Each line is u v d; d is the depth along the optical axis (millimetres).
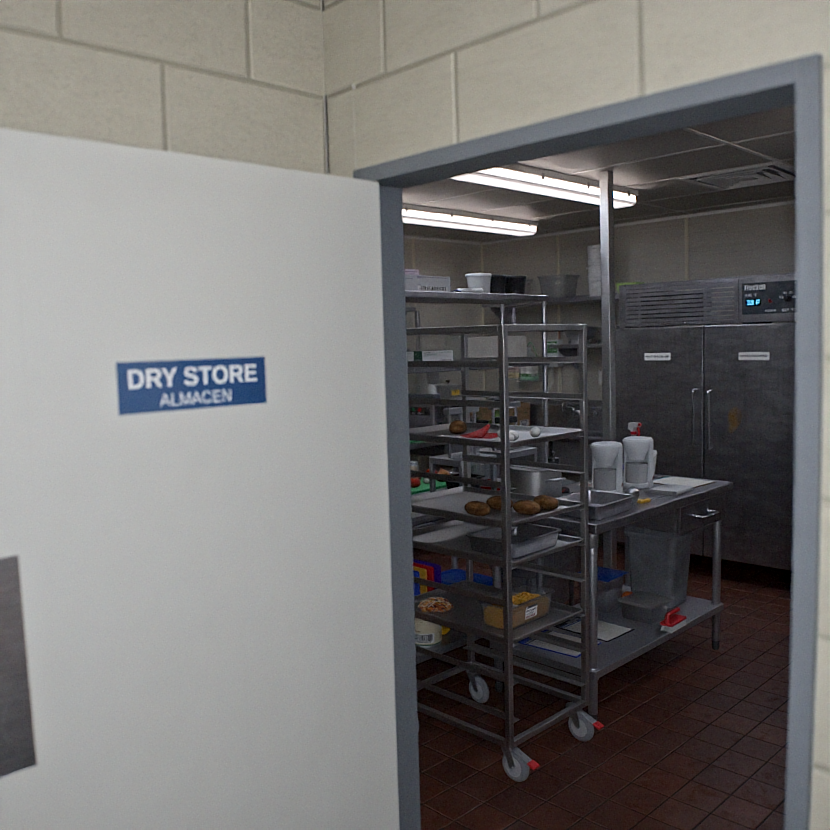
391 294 1874
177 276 1448
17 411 1267
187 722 1496
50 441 1305
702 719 3532
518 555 3127
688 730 3437
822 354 1149
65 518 1326
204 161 1474
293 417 1636
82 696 1356
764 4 1163
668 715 3585
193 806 1510
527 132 1473
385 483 1816
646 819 2800
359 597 1776
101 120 1525
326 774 1732
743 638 4468
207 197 1482
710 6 1221
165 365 1439
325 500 1701
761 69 1165
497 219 6166
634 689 3870
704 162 4417
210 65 1678
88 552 1355
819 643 1183
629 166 4490
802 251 1147
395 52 1711
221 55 1695
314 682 1699
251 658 1589
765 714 3551
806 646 1186
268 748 1625
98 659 1374
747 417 5253
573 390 7211
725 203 5816
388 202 1855
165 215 1426
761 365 5160
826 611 1172
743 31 1189
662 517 3961
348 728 1770
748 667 4071
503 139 1513
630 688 3883
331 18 1849
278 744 1641
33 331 1279
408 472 1934
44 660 1310
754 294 5184
